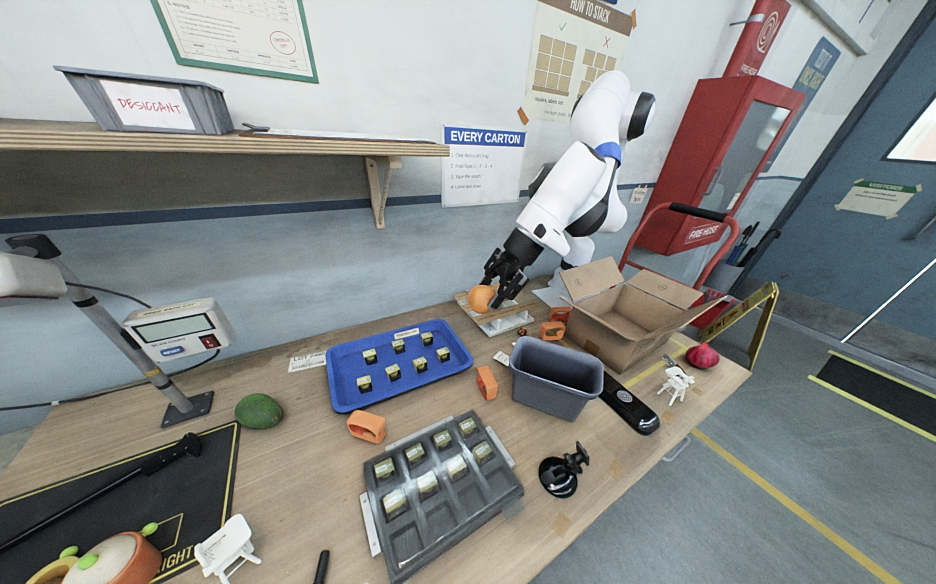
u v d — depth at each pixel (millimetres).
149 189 537
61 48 417
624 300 1024
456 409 665
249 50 509
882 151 1981
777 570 1064
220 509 469
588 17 799
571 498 518
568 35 796
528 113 857
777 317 2663
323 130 626
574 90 899
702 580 1026
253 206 632
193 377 696
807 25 1388
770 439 1542
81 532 433
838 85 1972
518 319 975
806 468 1414
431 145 518
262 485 505
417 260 931
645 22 906
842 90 1976
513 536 464
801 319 2544
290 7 508
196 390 665
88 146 322
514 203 1018
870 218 2095
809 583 1037
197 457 536
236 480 509
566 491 518
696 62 1122
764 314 1944
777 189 2368
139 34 444
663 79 1078
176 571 403
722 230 1697
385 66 623
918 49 1781
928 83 1782
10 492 472
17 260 321
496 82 764
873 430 1636
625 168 1239
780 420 1655
